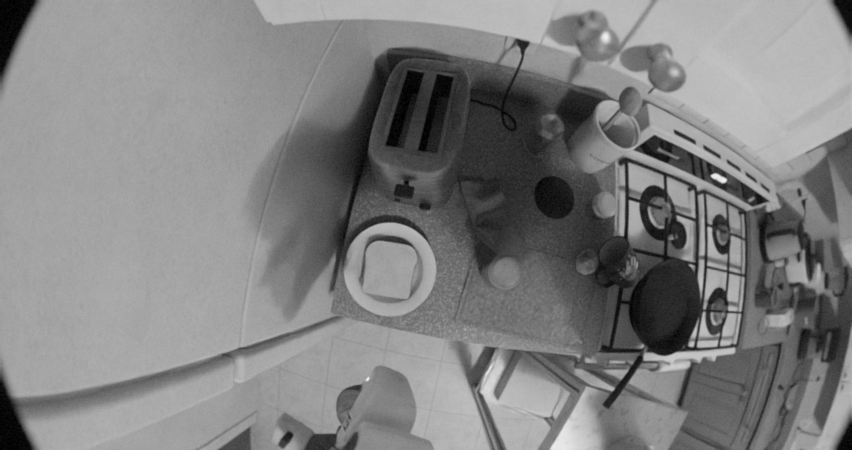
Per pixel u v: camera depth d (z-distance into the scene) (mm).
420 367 1431
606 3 124
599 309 599
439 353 1444
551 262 615
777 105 105
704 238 667
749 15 62
